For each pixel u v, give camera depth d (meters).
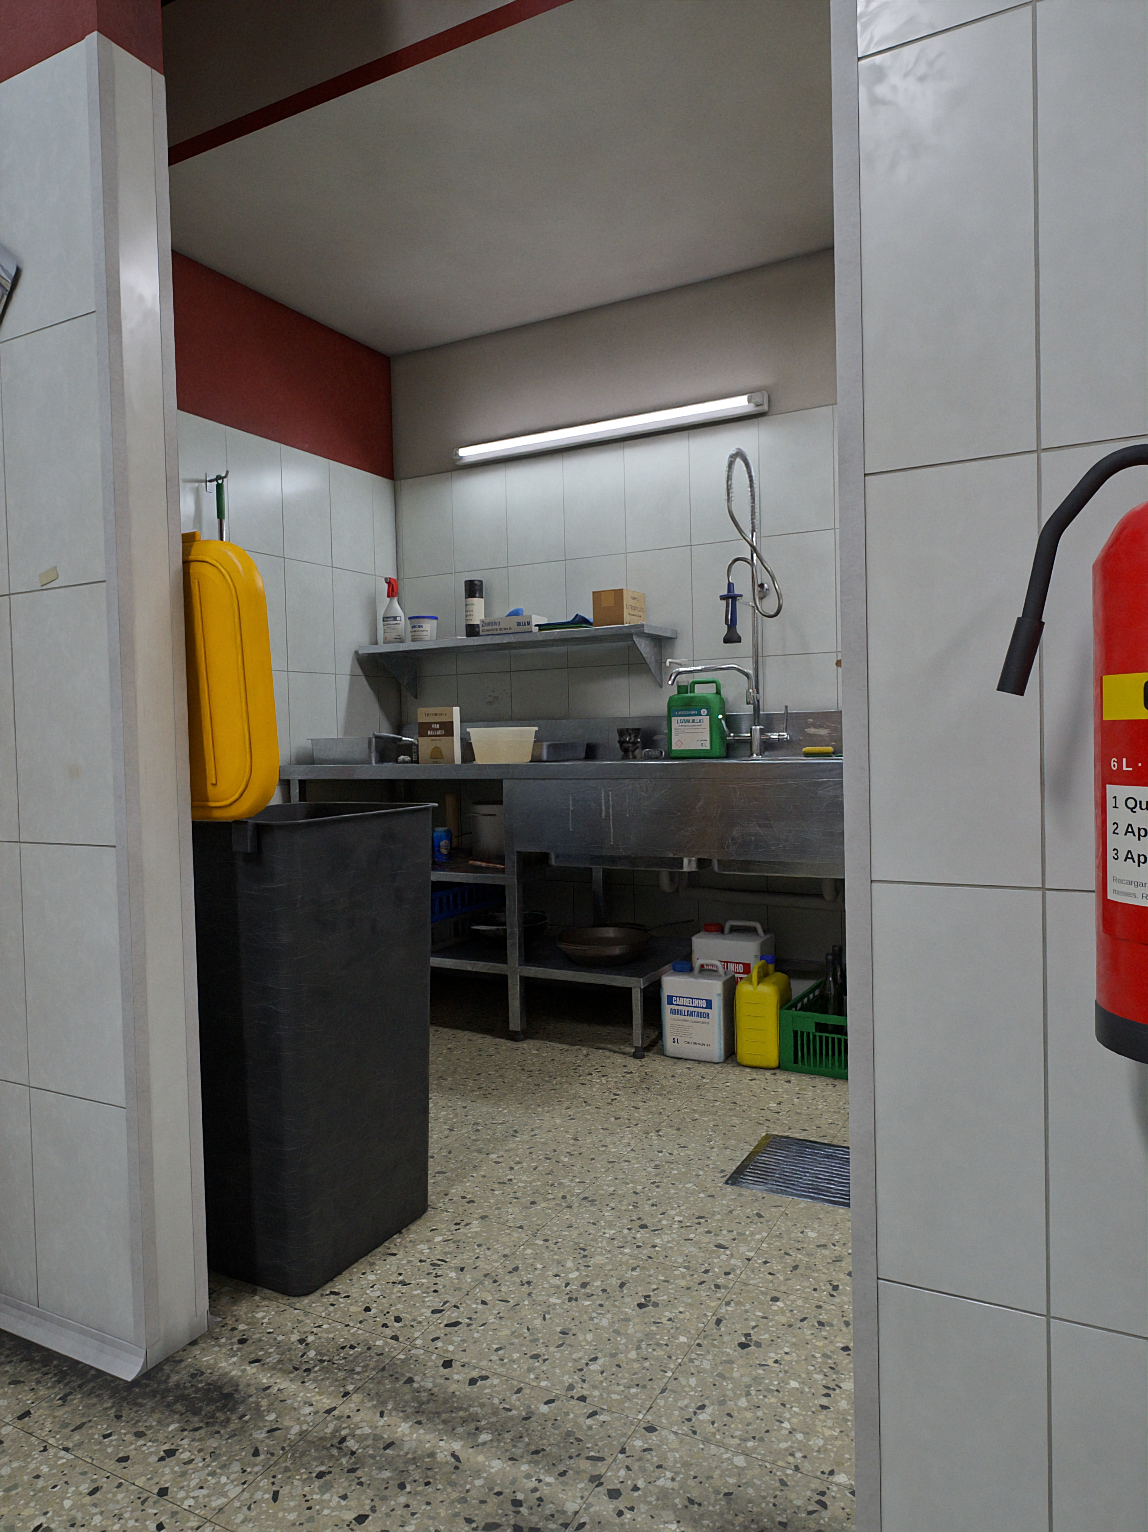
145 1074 1.555
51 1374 1.552
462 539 4.008
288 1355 1.585
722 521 3.501
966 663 0.963
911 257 0.973
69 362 1.553
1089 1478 0.939
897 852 1.000
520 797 3.106
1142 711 0.750
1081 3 0.898
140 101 1.562
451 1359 1.565
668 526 3.595
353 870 1.830
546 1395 1.474
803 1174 2.185
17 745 1.648
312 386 3.747
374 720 4.032
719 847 2.808
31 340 1.593
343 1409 1.454
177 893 1.612
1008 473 0.940
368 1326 1.658
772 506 3.416
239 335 3.437
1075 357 0.910
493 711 3.970
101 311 1.512
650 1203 2.067
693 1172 2.207
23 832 1.649
